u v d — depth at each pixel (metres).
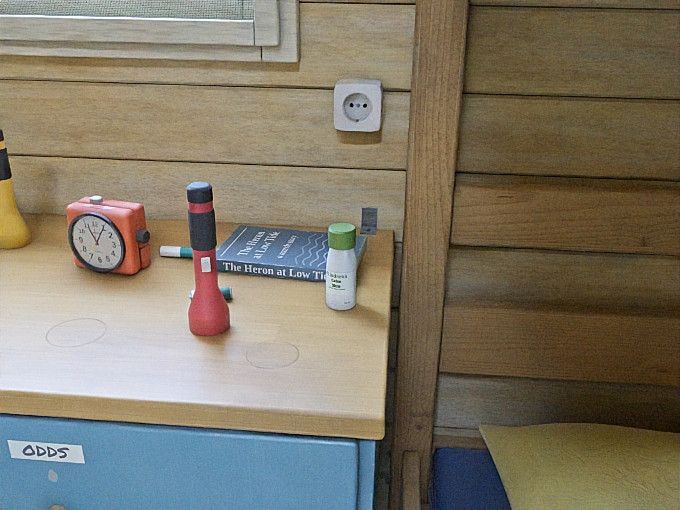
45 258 0.902
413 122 0.879
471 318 1.010
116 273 0.862
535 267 1.030
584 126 0.937
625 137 0.938
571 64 0.905
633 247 0.941
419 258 0.957
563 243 0.948
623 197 0.913
